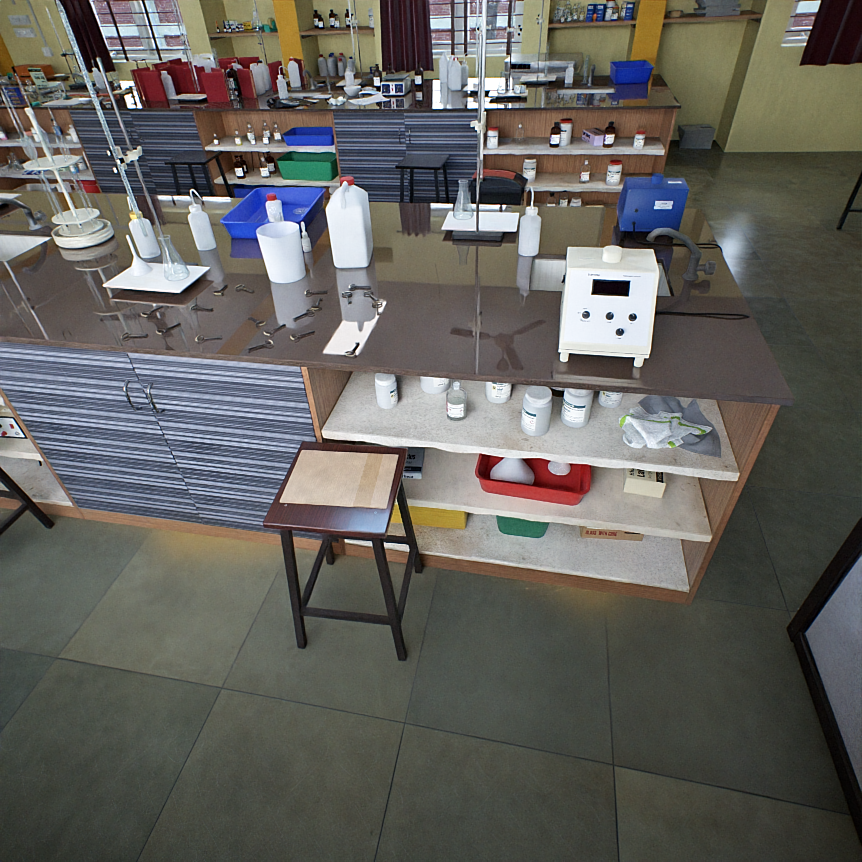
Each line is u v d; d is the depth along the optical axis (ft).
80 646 6.328
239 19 22.457
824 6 17.403
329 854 4.757
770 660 5.886
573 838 4.774
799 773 5.090
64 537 7.574
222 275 6.793
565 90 15.625
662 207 6.808
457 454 6.769
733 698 5.604
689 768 5.145
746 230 14.788
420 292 6.234
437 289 6.275
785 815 4.854
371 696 5.749
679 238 5.970
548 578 6.628
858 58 18.029
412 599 6.603
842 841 4.709
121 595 6.822
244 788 5.162
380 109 14.337
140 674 6.042
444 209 8.309
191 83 16.546
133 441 6.528
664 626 6.219
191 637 6.349
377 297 6.182
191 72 16.132
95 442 6.678
